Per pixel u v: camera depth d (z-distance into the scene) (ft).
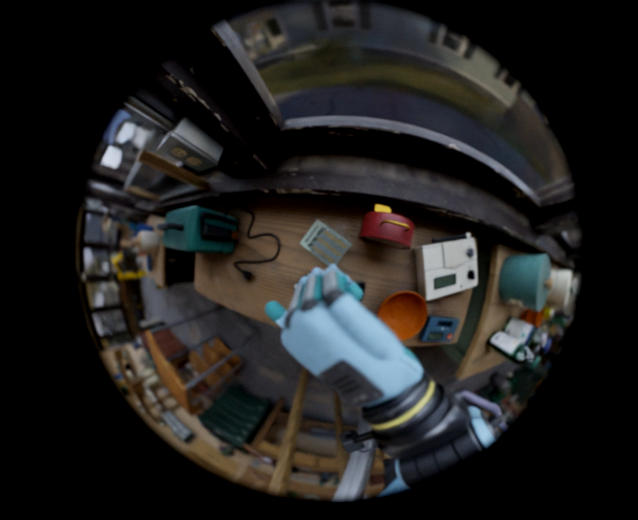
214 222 0.965
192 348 2.885
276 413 2.985
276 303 0.499
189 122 0.320
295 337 0.299
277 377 3.975
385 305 1.011
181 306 4.882
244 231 1.277
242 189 1.011
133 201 1.688
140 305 6.178
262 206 1.261
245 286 1.249
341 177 0.902
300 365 3.884
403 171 0.844
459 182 0.775
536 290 0.340
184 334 4.863
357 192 0.882
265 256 1.230
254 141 0.740
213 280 1.319
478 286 1.222
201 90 0.217
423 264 0.909
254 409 3.004
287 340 0.316
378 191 0.864
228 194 1.055
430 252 0.892
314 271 0.444
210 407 2.107
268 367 4.039
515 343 0.437
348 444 0.194
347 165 0.900
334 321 0.276
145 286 6.137
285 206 1.226
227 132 0.519
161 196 1.176
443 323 0.953
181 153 0.415
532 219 0.561
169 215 0.820
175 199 1.212
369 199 0.908
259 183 0.989
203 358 3.608
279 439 2.331
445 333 0.898
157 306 5.556
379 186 0.865
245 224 1.279
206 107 0.307
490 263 1.069
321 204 1.182
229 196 1.090
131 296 5.358
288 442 0.586
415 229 1.066
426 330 0.933
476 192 0.747
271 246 1.226
